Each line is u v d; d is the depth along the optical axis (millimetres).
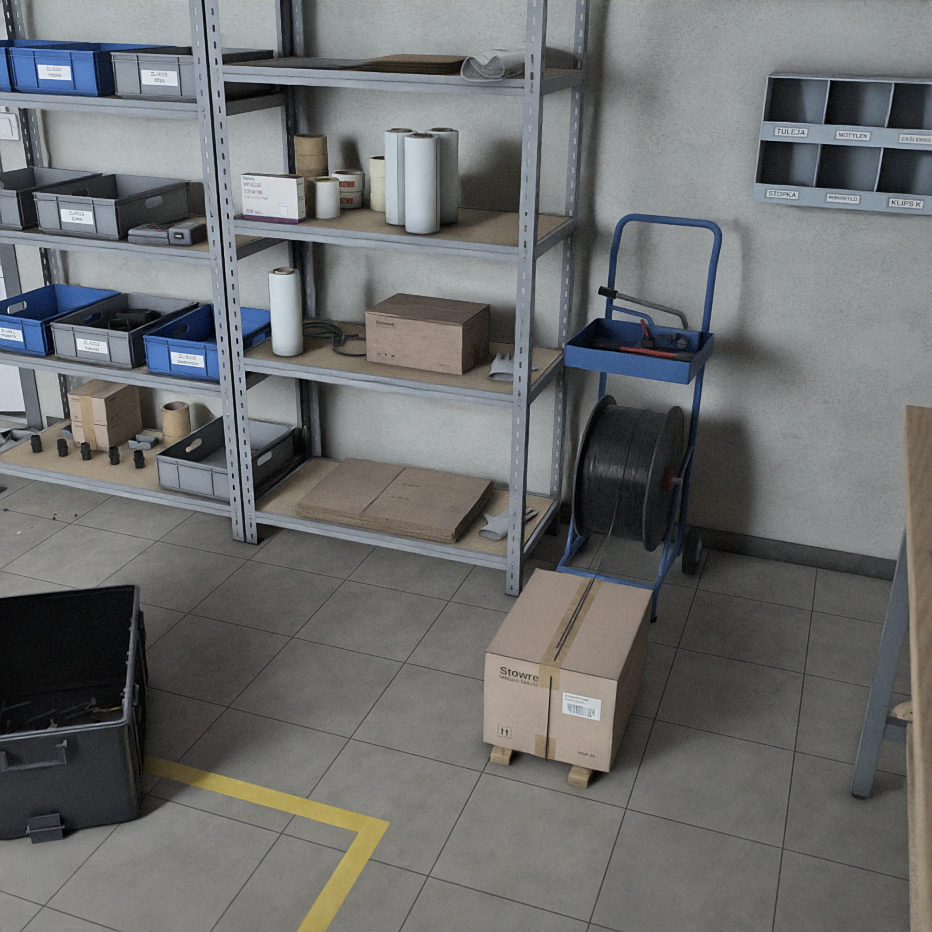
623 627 2464
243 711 2596
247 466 3299
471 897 2079
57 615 2584
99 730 2113
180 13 3311
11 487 3712
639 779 2398
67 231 3172
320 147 3112
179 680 2706
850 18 2700
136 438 3792
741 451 3237
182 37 3339
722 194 2969
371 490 3361
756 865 2168
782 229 2951
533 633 2435
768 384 3130
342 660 2799
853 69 2741
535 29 2478
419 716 2590
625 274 3149
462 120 3138
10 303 3575
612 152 3027
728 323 3101
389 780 2380
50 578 3155
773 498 3259
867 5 2676
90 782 2176
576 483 2904
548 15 2944
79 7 3421
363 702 2637
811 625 2993
